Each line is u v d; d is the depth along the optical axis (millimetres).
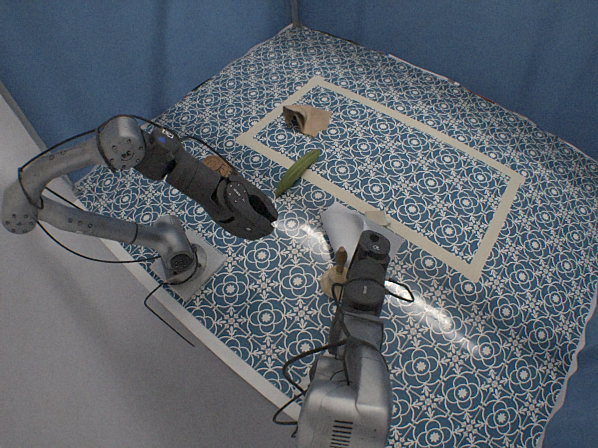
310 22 1451
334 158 1056
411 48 1245
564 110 985
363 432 262
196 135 1149
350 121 1137
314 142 1095
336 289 816
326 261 882
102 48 913
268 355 769
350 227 842
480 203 943
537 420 629
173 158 578
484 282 821
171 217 808
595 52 799
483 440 626
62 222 581
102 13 844
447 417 665
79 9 782
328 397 282
